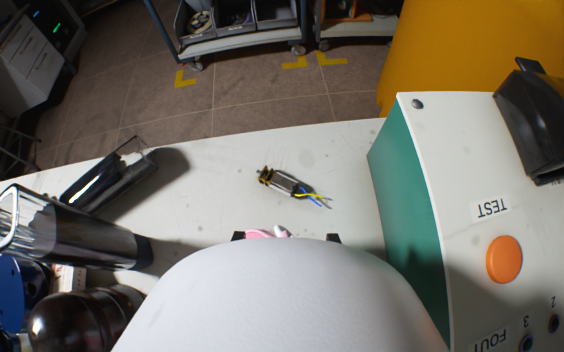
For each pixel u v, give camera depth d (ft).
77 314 0.311
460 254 0.264
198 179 0.624
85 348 0.281
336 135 0.631
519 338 0.194
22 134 3.931
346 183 0.582
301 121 3.887
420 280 0.337
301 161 0.614
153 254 0.562
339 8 4.123
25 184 0.700
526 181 0.282
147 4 2.877
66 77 5.358
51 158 4.286
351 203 0.563
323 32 3.860
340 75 4.173
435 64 2.040
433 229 0.301
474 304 0.234
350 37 4.549
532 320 0.197
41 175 0.701
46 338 0.241
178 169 0.640
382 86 3.512
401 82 2.796
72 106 4.793
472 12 1.303
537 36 0.897
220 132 3.962
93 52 5.566
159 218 0.595
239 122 3.995
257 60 4.493
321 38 4.106
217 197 0.601
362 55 4.328
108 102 4.606
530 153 0.324
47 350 0.233
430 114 0.344
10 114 4.195
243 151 0.640
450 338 0.230
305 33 3.823
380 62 4.230
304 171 0.603
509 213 0.270
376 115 3.805
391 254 0.467
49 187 0.675
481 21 1.272
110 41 5.611
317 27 3.768
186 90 4.400
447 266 0.262
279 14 4.176
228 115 4.070
